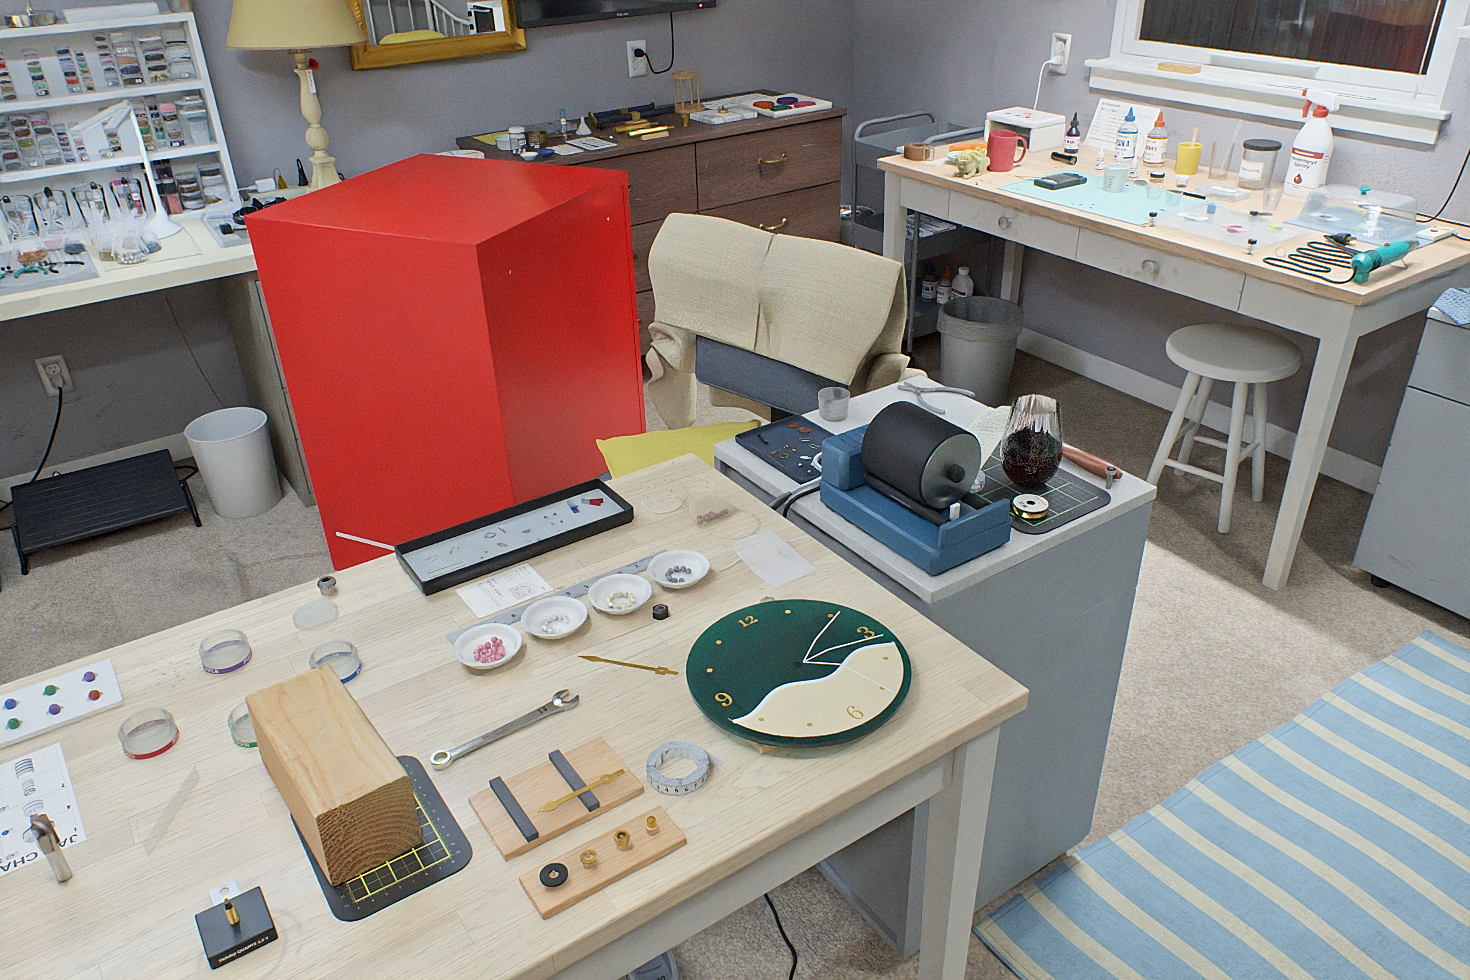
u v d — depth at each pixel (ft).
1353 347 7.658
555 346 8.087
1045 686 5.355
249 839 3.468
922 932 4.717
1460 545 7.873
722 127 11.404
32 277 8.484
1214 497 9.889
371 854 3.312
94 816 3.572
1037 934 5.959
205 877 3.342
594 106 12.116
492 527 5.001
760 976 5.808
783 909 6.172
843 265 6.693
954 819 4.229
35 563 9.523
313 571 9.284
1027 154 10.830
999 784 5.495
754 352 7.372
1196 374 9.146
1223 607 8.472
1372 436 9.717
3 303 8.130
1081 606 5.238
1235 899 6.117
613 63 12.037
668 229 7.527
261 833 3.488
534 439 8.065
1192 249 8.240
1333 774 6.908
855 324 6.699
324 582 4.593
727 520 5.044
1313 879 6.219
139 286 8.594
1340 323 7.535
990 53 11.973
